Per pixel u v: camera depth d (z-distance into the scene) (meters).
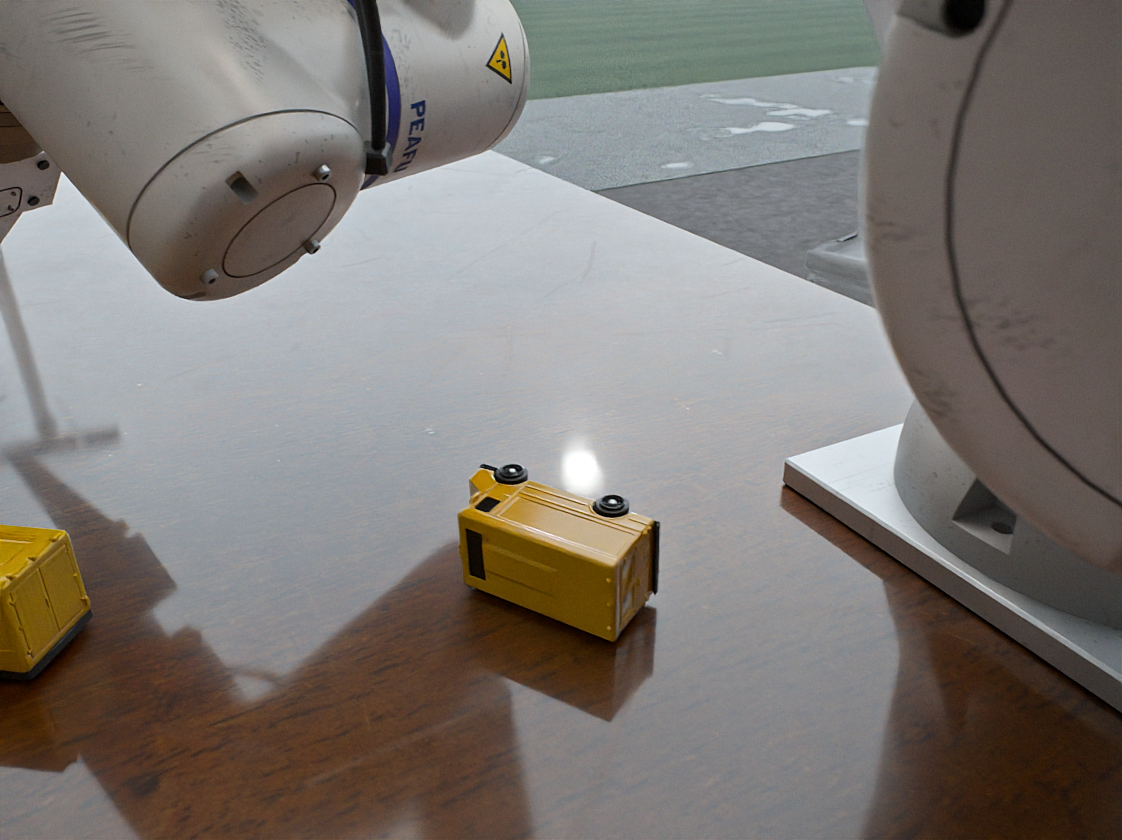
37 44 0.328
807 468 0.454
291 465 0.490
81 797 0.300
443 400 0.559
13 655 0.338
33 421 0.539
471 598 0.389
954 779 0.304
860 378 0.582
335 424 0.532
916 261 0.160
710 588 0.394
